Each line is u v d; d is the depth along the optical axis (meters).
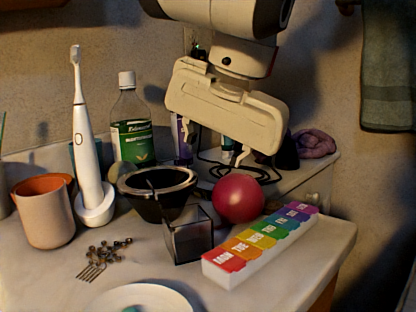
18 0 0.377
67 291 0.251
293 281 0.271
